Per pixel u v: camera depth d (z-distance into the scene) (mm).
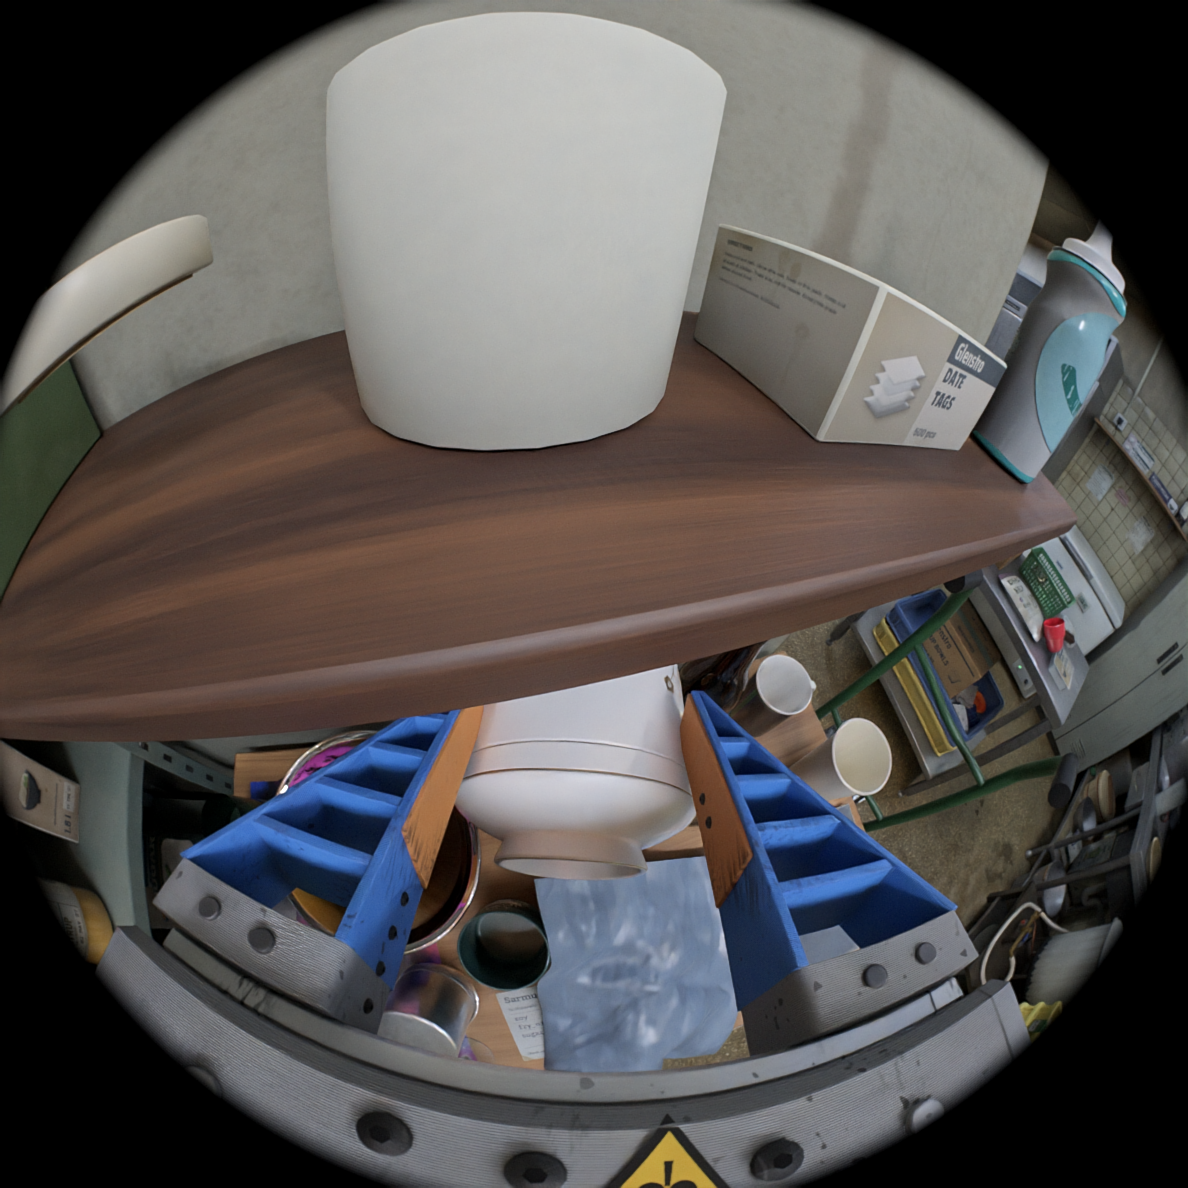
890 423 100
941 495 98
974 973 498
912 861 1011
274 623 51
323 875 53
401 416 73
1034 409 104
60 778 146
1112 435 841
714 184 117
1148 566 734
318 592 55
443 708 61
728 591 64
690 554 67
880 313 66
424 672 52
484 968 271
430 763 78
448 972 273
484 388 65
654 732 113
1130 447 677
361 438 80
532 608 58
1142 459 612
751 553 69
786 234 140
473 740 111
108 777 211
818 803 73
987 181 76
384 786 83
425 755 80
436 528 65
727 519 74
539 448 81
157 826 440
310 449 77
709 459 85
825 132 85
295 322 121
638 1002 261
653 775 102
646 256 54
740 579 65
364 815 66
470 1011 242
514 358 62
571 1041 243
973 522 93
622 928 309
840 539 75
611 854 97
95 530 56
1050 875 703
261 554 58
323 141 60
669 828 110
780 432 99
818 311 81
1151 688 581
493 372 63
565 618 58
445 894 330
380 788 83
